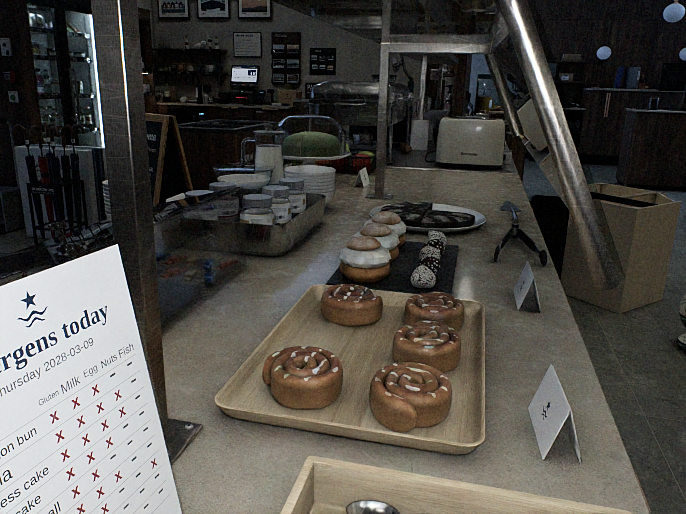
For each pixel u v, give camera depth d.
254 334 0.745
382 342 0.721
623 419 2.189
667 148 7.024
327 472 0.429
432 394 0.538
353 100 2.283
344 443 0.525
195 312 0.811
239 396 0.588
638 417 2.205
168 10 7.386
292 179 1.297
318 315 0.800
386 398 0.535
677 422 2.178
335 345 0.710
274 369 0.579
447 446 0.499
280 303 0.851
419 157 2.578
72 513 0.329
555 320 0.812
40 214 4.020
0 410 0.291
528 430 0.551
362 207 1.518
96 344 0.353
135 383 0.383
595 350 2.760
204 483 0.468
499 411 0.582
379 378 0.563
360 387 0.614
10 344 0.298
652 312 3.246
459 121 2.239
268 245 1.060
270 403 0.579
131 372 0.380
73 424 0.333
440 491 0.410
